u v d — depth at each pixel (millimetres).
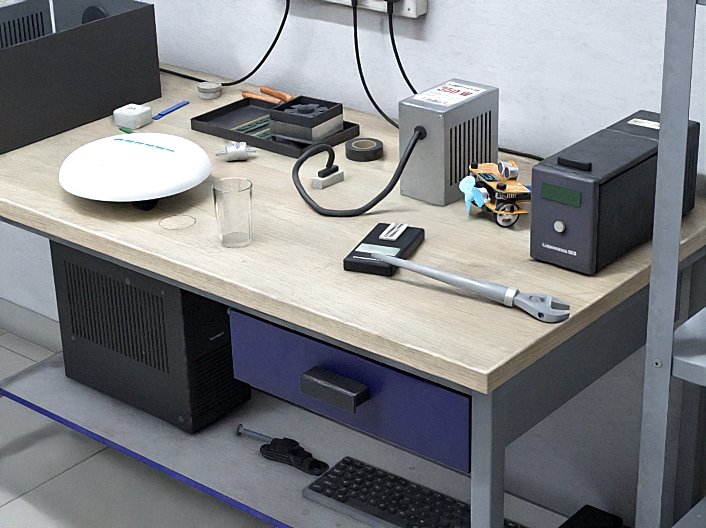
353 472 2731
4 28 2802
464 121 2231
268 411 2979
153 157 2261
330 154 2326
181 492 3012
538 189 2012
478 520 1934
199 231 2190
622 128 2130
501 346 1841
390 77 2593
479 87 2284
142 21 2676
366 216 2224
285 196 2304
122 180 2208
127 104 2699
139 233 2190
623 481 2562
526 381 1975
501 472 1910
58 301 3030
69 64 2571
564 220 2002
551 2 2326
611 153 2041
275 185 2347
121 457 3139
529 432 2665
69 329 3038
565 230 2006
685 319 2365
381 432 2002
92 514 2950
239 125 2595
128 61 2674
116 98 2675
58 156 2493
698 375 1832
